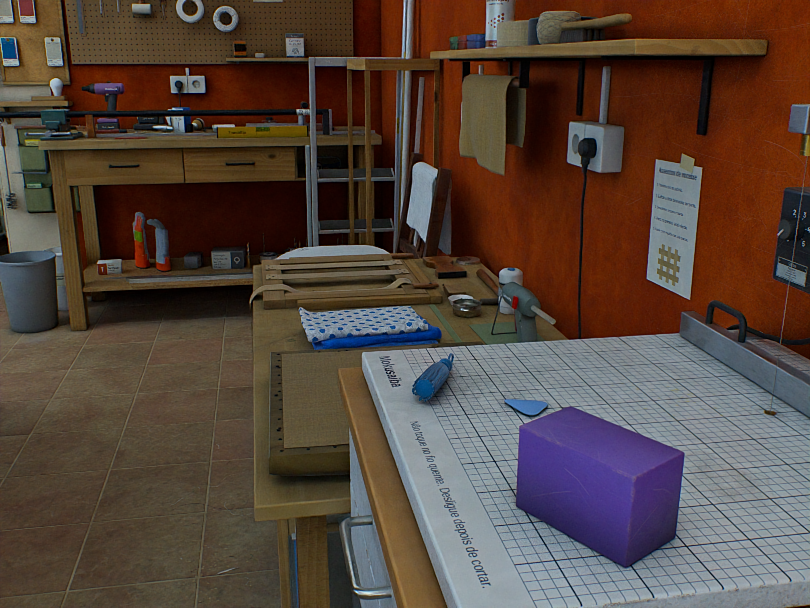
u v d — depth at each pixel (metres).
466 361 0.947
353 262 2.288
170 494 2.355
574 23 1.275
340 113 4.311
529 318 1.624
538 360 0.950
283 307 1.943
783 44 1.037
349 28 4.175
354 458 0.976
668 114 1.334
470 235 2.634
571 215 1.771
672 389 0.866
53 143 3.499
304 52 4.170
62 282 4.049
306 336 1.742
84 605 1.873
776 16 1.048
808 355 1.019
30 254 3.875
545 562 0.566
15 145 4.074
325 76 4.244
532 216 2.025
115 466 2.518
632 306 1.500
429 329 1.669
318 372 1.391
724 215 1.188
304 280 2.191
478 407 0.821
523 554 0.575
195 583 1.952
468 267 2.332
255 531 2.169
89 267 4.128
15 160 4.094
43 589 1.930
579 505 0.581
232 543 2.115
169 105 4.148
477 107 1.932
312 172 3.551
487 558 0.570
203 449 2.629
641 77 1.420
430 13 3.051
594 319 1.676
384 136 4.292
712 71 1.200
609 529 0.563
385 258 2.343
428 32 3.102
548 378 0.896
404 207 2.881
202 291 4.445
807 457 0.717
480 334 1.750
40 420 2.841
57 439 2.698
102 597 1.901
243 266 4.104
